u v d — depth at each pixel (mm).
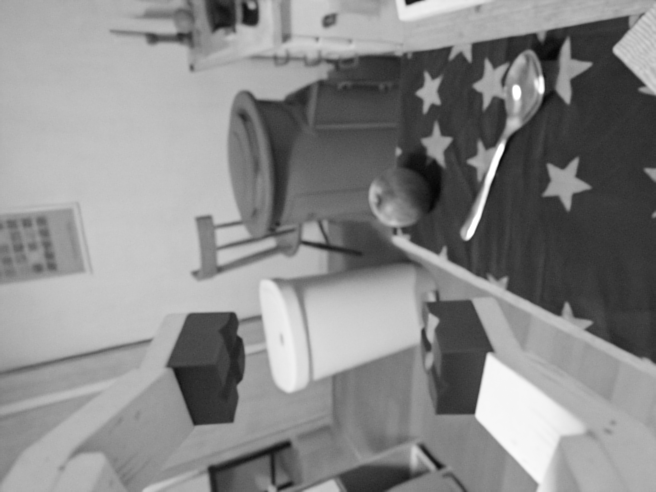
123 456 72
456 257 486
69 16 1760
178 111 2046
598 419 61
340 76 2177
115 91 1910
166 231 2190
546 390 67
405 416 2071
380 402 2286
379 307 1599
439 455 1857
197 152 2140
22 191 1870
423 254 543
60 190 1932
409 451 1938
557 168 356
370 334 1574
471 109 434
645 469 55
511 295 422
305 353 1441
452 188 476
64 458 62
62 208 1949
